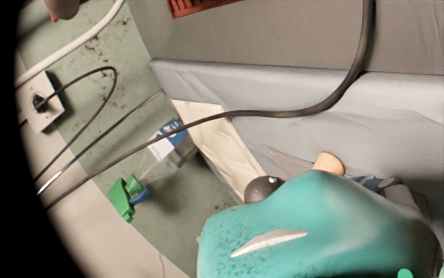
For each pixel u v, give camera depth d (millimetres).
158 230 534
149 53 500
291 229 67
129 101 508
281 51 249
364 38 184
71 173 378
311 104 243
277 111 276
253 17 246
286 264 54
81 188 392
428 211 241
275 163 357
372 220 73
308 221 70
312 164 300
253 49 271
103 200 432
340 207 75
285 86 250
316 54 228
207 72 334
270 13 232
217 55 320
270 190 93
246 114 304
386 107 200
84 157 410
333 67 225
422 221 87
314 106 233
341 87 210
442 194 218
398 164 226
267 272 53
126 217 373
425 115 185
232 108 341
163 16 365
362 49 189
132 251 465
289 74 248
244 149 385
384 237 67
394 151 220
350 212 74
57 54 251
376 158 236
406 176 229
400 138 209
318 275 52
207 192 660
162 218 549
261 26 247
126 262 444
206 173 662
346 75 206
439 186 215
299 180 87
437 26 164
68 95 389
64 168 324
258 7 236
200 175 648
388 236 68
